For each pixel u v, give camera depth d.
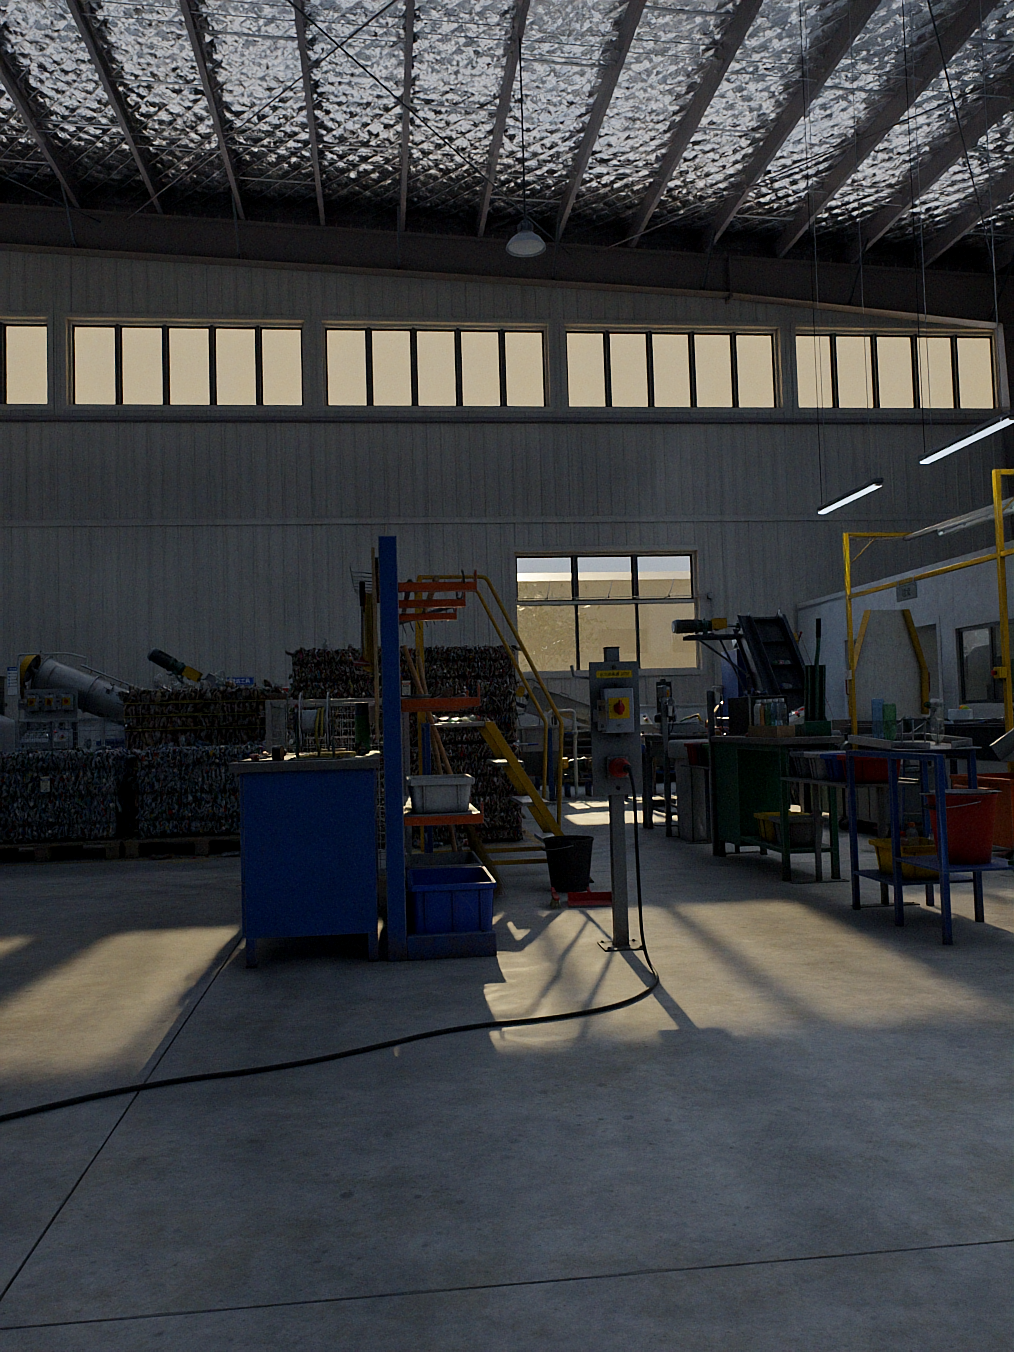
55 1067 3.171
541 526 16.922
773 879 6.420
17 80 13.323
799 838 6.459
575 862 6.138
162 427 16.336
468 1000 3.806
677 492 17.196
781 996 3.738
